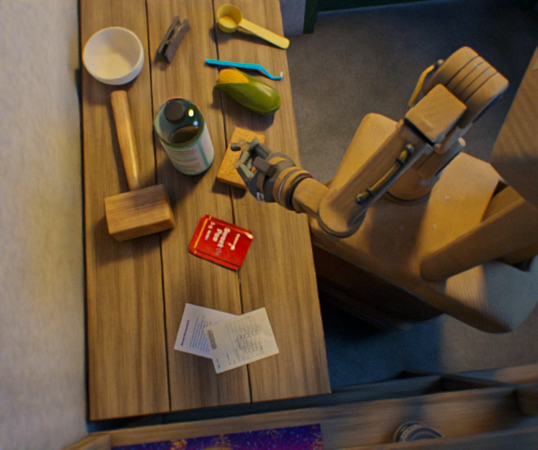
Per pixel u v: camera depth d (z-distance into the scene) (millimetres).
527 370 1316
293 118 1056
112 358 948
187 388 932
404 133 605
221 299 970
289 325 955
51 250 867
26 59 850
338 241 977
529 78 362
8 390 681
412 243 959
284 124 1053
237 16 1099
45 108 907
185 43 1104
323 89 1981
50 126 921
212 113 1063
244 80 1014
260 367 938
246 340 950
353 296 1568
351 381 1719
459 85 590
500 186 1006
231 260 981
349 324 1765
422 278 950
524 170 336
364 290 1476
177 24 1095
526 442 520
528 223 554
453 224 966
